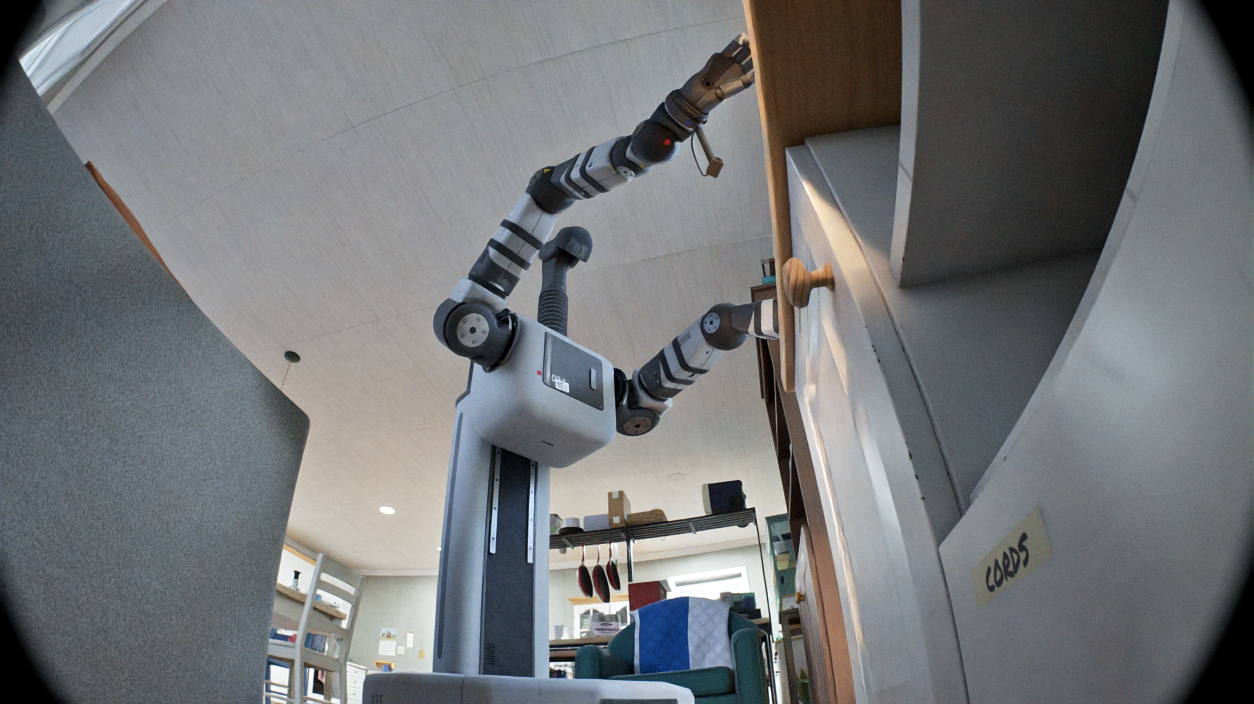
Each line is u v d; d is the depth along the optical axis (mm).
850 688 1327
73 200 472
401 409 4071
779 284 558
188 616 554
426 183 2584
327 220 2696
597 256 3010
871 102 394
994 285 292
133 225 670
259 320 3247
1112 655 79
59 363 441
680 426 4372
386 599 7086
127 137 2067
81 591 392
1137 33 164
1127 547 80
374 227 2763
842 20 342
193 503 633
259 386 837
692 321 3438
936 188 253
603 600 4071
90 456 468
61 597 358
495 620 896
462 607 874
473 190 2639
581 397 1070
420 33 1995
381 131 2336
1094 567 93
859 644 433
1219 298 51
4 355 352
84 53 1337
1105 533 90
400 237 2829
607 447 4578
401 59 2075
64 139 447
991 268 297
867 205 358
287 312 3207
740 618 2696
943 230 275
